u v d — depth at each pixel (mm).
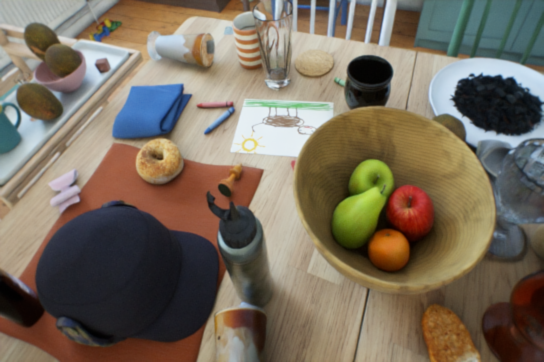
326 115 699
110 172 668
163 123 708
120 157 690
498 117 620
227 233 359
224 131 704
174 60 883
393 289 371
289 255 525
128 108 745
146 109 737
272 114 718
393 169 558
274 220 565
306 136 670
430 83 727
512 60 1895
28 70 1137
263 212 577
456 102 667
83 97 790
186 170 650
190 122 732
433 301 462
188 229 572
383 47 822
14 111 819
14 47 1051
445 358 406
